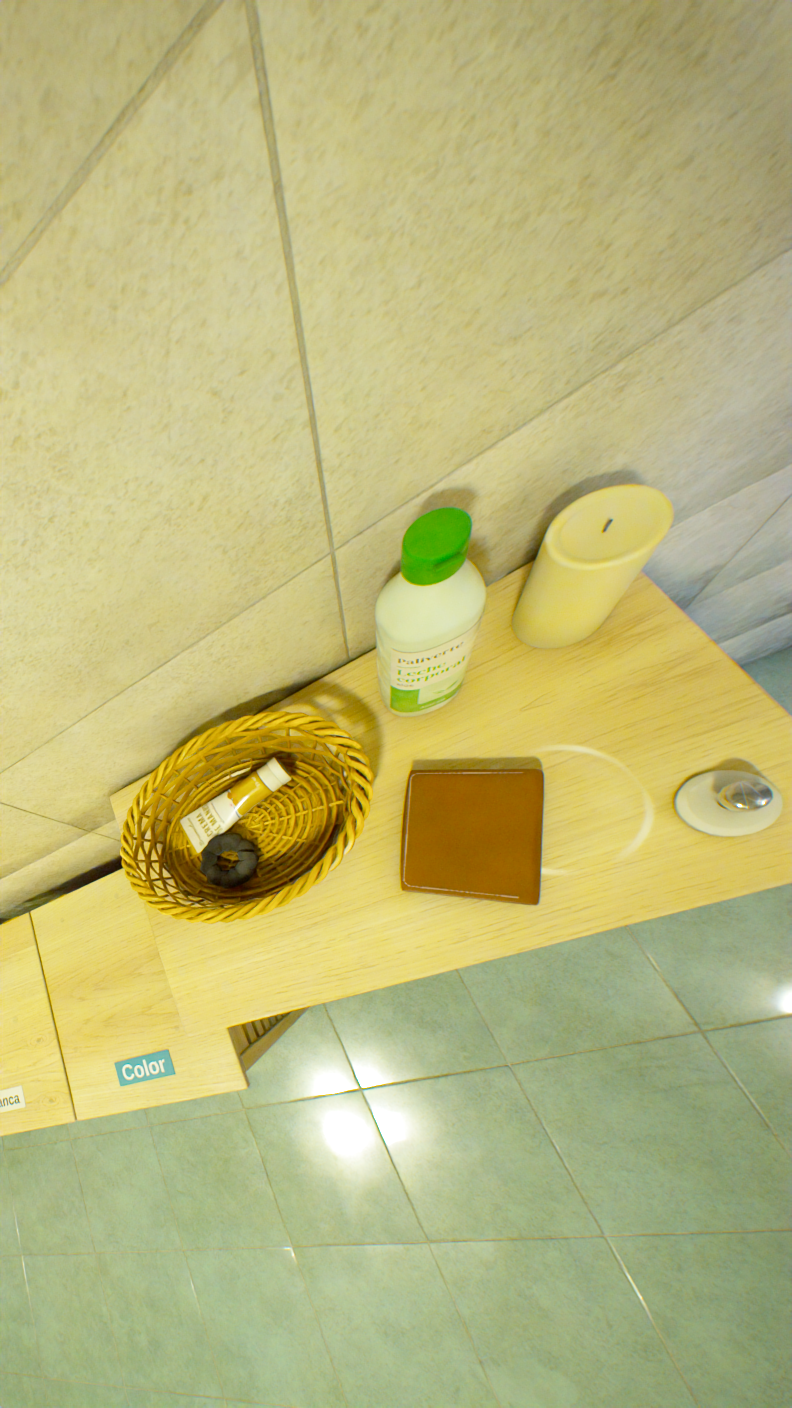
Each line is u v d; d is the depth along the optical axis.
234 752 0.494
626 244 0.219
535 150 0.182
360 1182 1.055
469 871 0.376
